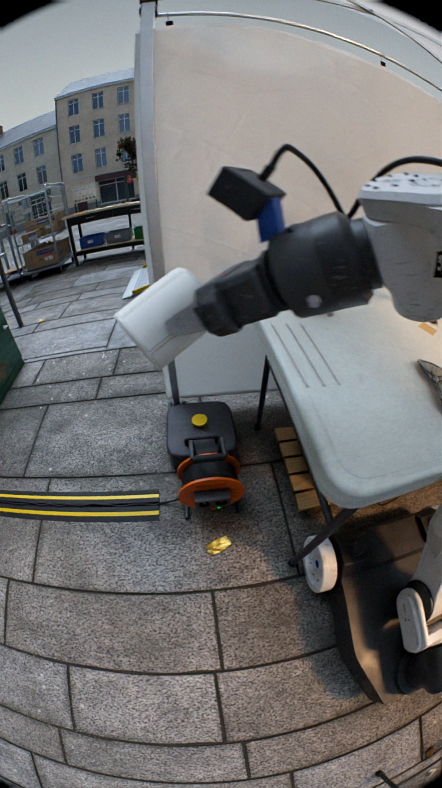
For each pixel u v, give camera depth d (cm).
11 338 152.9
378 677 39.5
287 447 113.2
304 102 46.8
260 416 121.3
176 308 30.1
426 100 31.7
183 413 117.3
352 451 31.1
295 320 54.2
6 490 100.2
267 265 22.2
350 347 47.5
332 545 73.8
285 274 19.8
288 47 27.5
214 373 124.1
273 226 20.1
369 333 51.9
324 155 61.3
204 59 33.6
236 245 84.7
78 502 99.2
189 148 57.7
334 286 18.5
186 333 29.1
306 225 18.2
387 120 45.0
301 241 18.2
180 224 76.3
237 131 55.6
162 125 50.6
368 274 17.4
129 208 310.7
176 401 126.5
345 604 59.4
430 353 47.8
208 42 27.6
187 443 104.4
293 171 66.8
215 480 81.7
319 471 31.2
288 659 59.4
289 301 21.4
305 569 80.0
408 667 37.2
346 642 53.2
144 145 51.4
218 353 116.4
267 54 31.3
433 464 28.7
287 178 68.8
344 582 63.9
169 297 29.9
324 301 20.2
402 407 36.3
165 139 54.4
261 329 52.8
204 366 120.6
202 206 72.8
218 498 83.7
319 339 49.1
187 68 35.6
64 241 340.0
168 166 61.4
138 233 348.3
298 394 38.4
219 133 55.4
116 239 348.9
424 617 39.6
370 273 17.3
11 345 153.3
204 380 126.5
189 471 87.9
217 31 23.1
